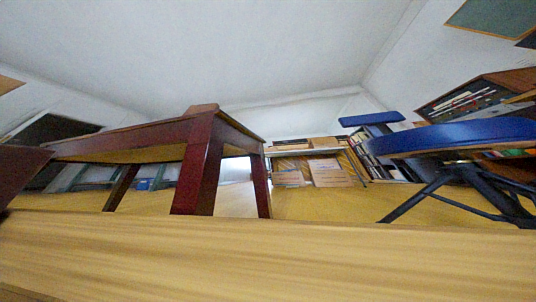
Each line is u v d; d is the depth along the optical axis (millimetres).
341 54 2032
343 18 1553
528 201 638
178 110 3563
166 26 1571
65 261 81
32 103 2140
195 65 2137
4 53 1827
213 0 1353
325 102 3422
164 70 2215
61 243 89
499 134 242
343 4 1423
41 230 100
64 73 2203
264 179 427
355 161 2036
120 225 87
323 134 5906
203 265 64
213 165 219
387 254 52
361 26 1647
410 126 1960
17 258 90
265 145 6273
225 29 1626
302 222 68
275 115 4082
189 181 189
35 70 2124
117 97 2901
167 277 64
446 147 271
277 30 1658
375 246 54
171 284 62
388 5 1446
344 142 2268
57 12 1404
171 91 2764
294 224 66
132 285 66
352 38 1792
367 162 2650
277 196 1026
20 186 130
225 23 1561
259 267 59
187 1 1353
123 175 645
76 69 2133
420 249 51
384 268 50
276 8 1437
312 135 6008
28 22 1483
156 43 1765
